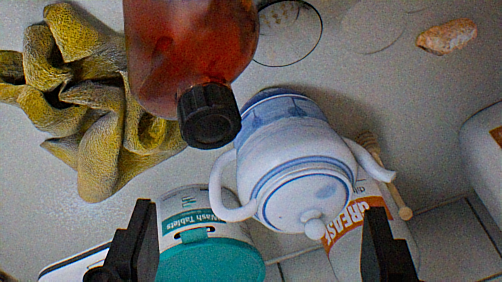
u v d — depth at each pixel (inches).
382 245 7.55
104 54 20.45
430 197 27.17
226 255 22.31
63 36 18.78
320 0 20.39
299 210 18.55
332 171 18.47
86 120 21.45
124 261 7.66
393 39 21.67
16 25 19.71
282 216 18.74
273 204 18.69
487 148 22.83
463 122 24.58
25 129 22.21
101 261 25.86
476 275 24.20
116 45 20.07
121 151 23.01
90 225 25.58
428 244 26.21
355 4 20.63
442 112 24.09
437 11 21.19
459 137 24.60
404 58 22.23
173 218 23.38
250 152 19.56
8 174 23.41
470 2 21.13
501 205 21.82
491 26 21.86
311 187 18.30
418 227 27.07
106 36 19.46
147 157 23.52
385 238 7.68
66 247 26.27
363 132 23.99
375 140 23.72
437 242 26.11
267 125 20.03
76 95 19.37
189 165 24.13
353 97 23.04
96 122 20.72
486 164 22.66
